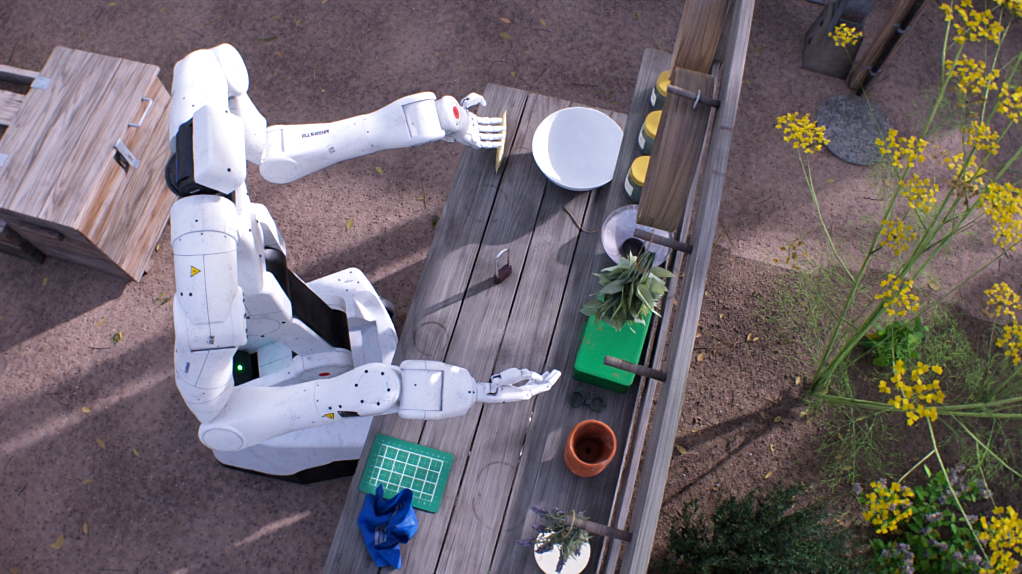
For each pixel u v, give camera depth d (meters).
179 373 1.206
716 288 2.689
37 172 2.248
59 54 2.415
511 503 1.649
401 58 3.038
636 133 1.665
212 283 1.121
